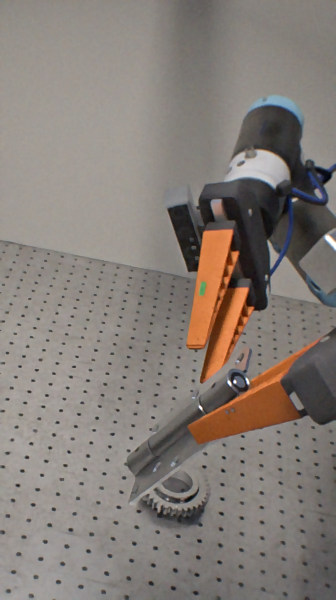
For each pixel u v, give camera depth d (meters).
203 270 0.671
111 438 1.052
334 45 1.131
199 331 0.645
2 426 1.043
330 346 0.424
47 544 0.901
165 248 1.371
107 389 1.130
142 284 1.363
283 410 0.472
